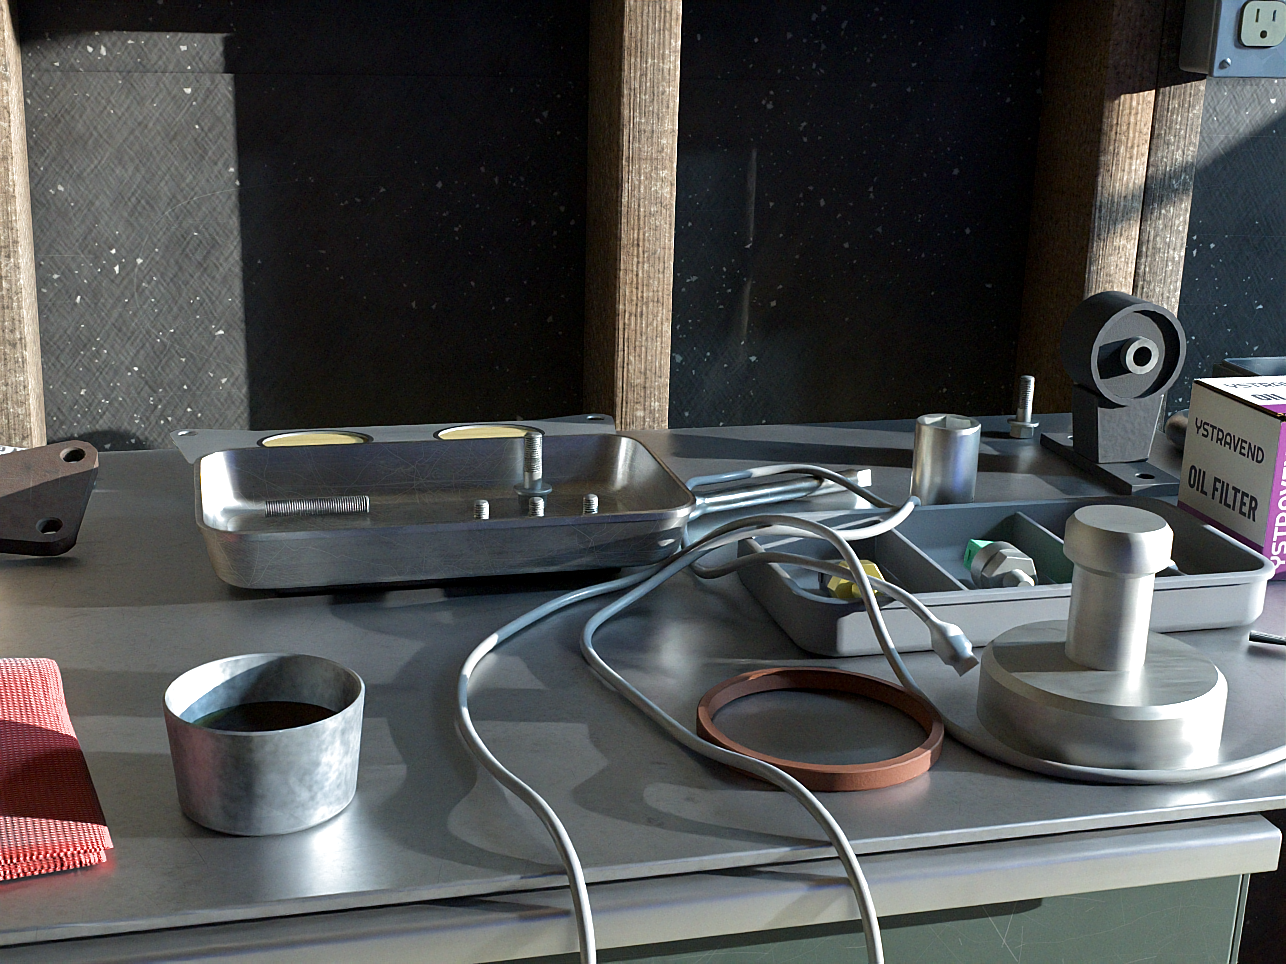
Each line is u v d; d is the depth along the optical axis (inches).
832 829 24.09
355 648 30.36
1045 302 49.90
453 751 26.59
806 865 24.34
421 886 22.77
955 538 35.59
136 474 39.82
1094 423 41.49
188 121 43.88
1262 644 31.79
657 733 27.41
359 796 25.09
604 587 33.10
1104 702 26.38
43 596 32.31
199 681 25.24
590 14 45.56
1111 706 26.29
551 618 32.00
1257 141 51.66
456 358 47.46
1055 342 49.42
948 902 24.53
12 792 24.31
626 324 44.73
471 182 46.14
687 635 31.39
